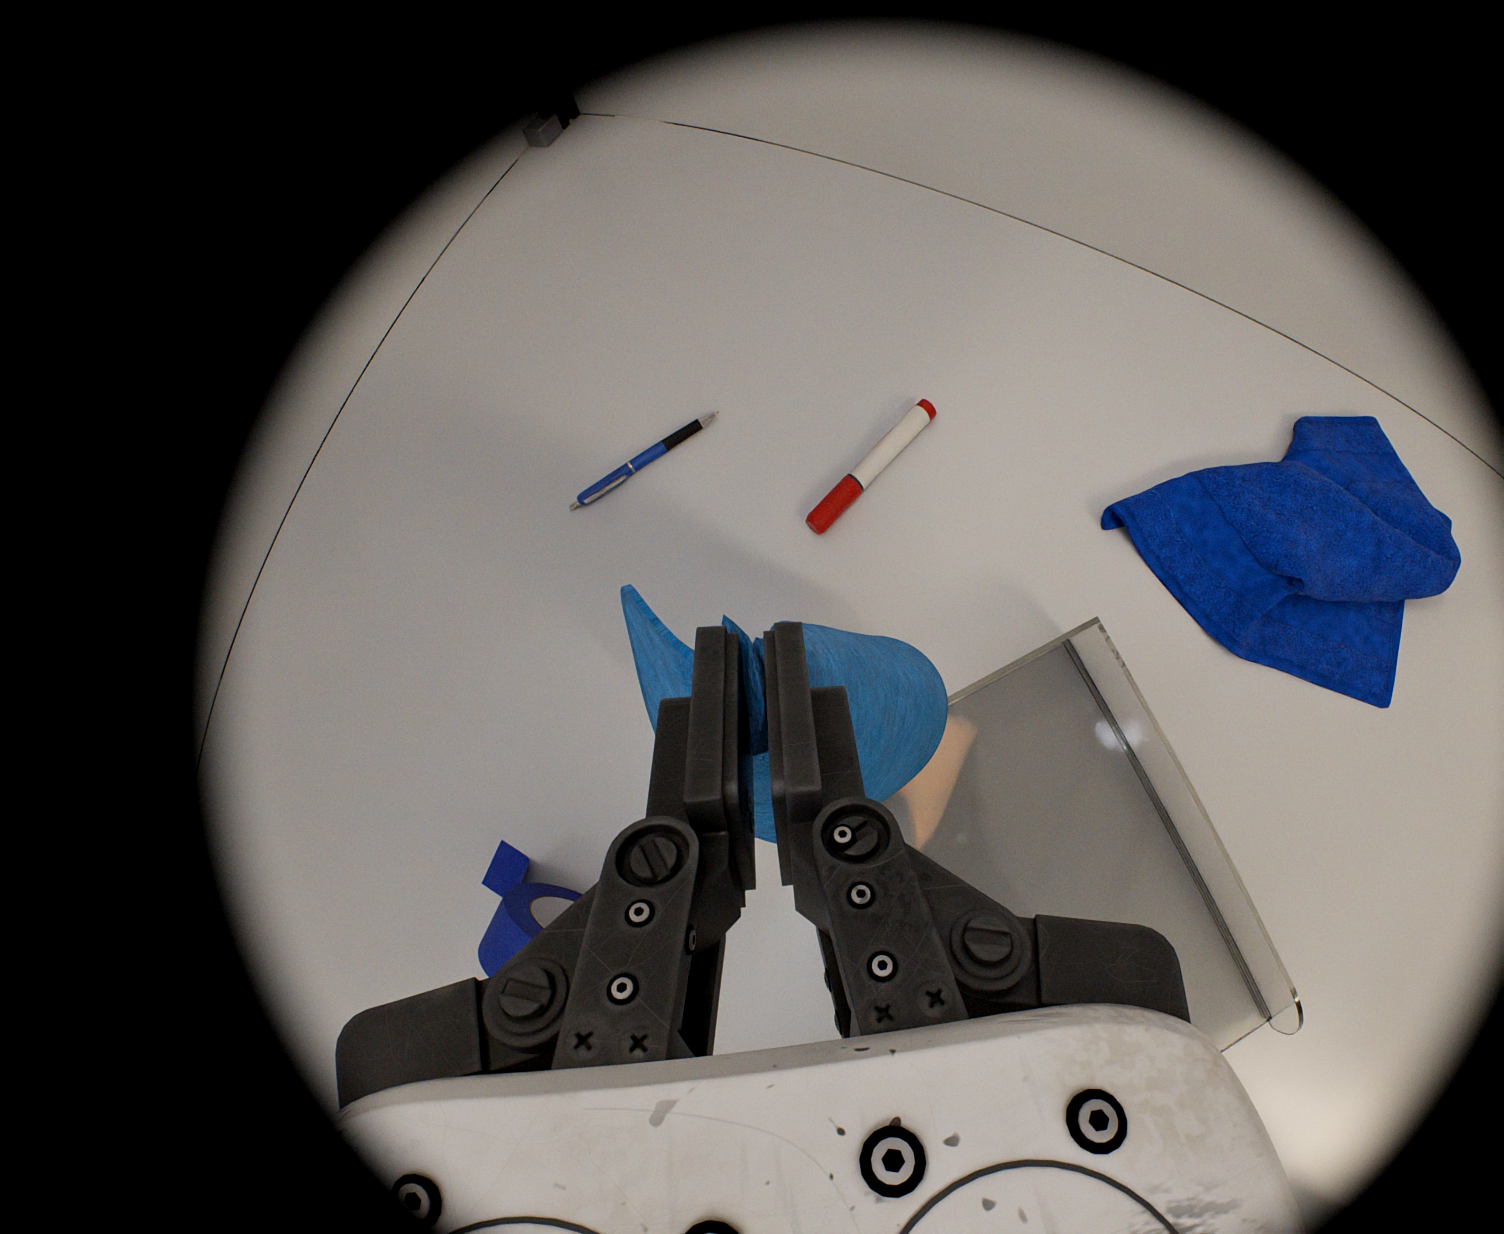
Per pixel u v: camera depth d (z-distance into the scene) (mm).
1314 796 439
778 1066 54
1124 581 457
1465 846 433
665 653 143
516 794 440
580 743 444
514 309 486
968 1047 56
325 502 467
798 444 469
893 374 476
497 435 472
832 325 481
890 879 75
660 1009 63
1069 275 487
